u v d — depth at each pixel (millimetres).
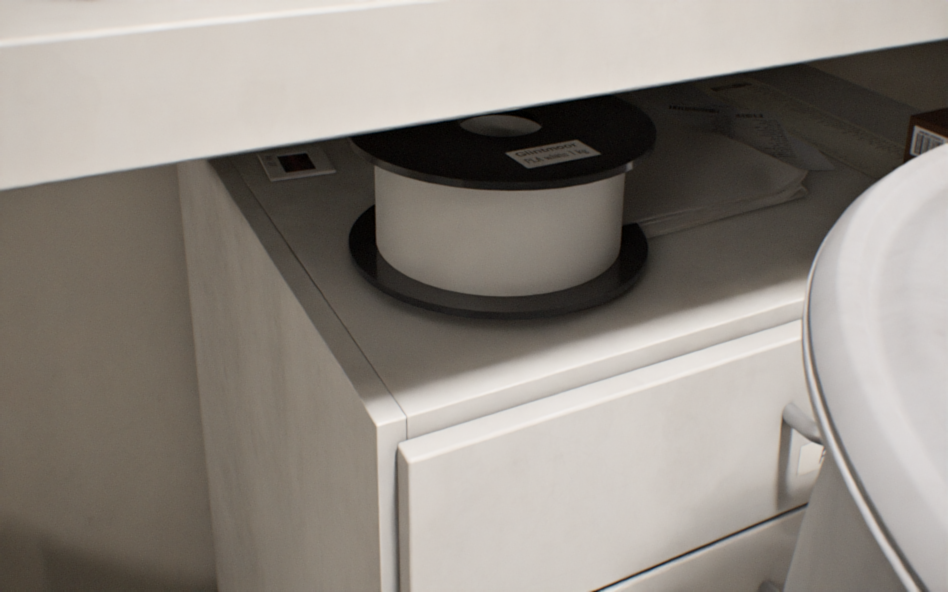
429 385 512
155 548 1050
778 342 577
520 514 522
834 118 881
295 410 628
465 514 504
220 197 744
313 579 652
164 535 1050
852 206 349
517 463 509
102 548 1022
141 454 1009
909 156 685
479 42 363
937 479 214
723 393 566
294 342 605
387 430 486
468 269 571
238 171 751
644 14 393
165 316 975
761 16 422
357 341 547
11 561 980
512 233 562
